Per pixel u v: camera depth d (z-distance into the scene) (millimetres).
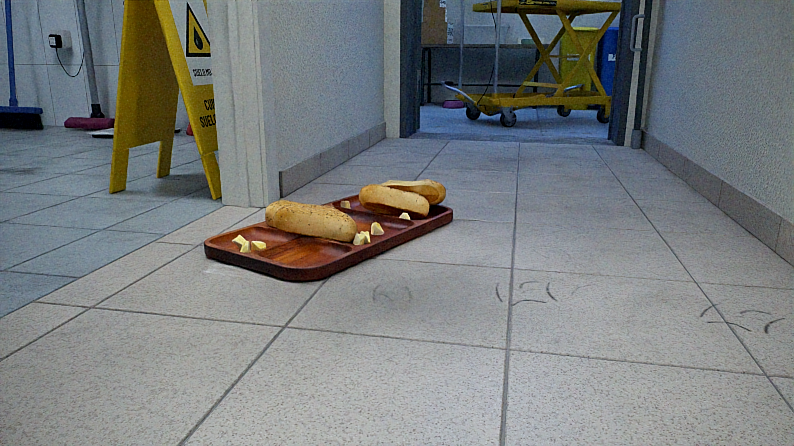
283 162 1528
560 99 3139
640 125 2354
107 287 931
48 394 638
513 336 779
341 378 675
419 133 2802
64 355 721
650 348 750
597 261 1068
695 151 1700
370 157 2133
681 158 1801
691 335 786
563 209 1429
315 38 1705
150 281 957
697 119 1700
